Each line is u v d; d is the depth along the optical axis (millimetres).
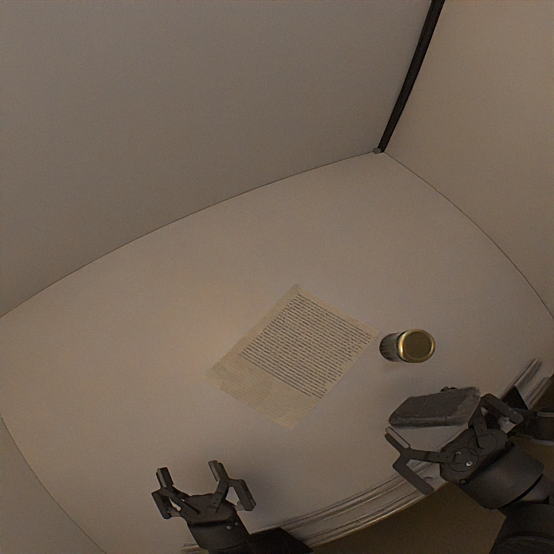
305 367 461
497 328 475
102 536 235
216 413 424
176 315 508
